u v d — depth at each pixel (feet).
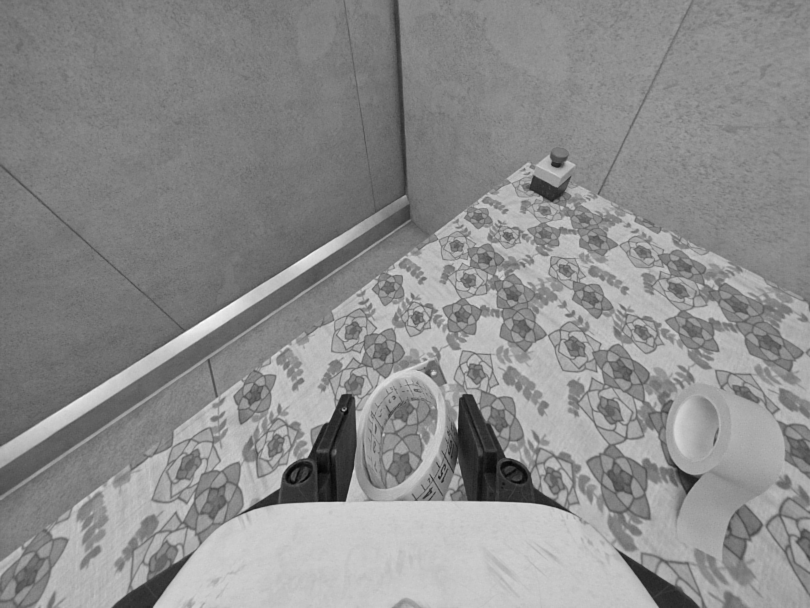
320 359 1.404
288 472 0.295
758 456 0.825
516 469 0.306
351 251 5.349
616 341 1.363
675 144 2.045
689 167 2.035
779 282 1.908
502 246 1.797
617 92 2.194
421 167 4.879
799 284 1.837
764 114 1.665
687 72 1.846
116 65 2.451
